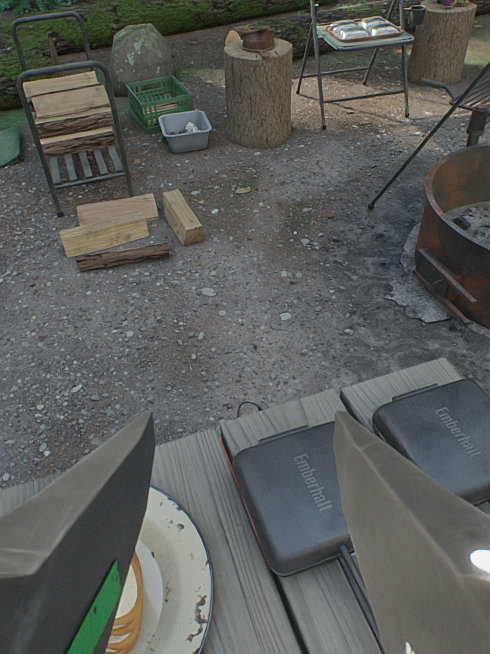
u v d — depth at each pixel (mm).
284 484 552
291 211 2403
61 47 4194
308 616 500
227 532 564
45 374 1756
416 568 80
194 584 511
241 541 556
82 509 84
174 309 1958
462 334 1789
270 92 2679
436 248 1855
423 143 2034
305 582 523
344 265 2091
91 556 87
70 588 80
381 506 93
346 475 111
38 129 2507
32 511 83
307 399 687
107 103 2583
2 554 73
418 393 631
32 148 3017
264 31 2583
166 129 3009
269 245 2220
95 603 89
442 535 76
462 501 85
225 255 2183
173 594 512
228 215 2403
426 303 1900
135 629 473
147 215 2393
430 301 1906
